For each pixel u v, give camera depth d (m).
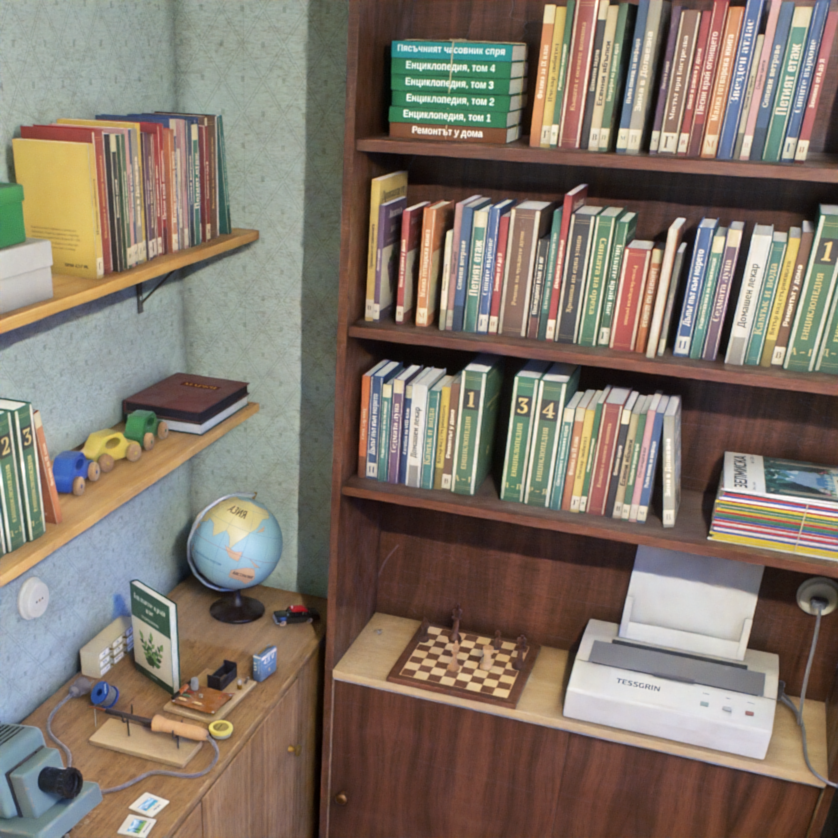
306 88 2.096
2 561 1.658
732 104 1.645
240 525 2.329
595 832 2.323
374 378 2.066
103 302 2.099
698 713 2.093
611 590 2.332
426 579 2.484
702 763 2.150
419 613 2.533
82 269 1.746
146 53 2.059
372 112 1.858
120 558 2.374
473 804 2.387
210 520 2.346
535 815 2.340
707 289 1.781
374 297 1.986
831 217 1.668
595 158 1.698
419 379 2.068
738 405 2.060
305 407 2.417
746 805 2.159
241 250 2.298
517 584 2.406
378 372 2.096
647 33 1.641
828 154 1.797
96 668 2.235
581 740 2.227
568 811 2.322
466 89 1.779
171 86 2.167
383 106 1.902
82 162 1.659
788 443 2.060
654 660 2.197
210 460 2.572
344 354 1.989
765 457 2.038
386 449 2.121
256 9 2.061
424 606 2.520
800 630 2.223
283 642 2.397
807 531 1.883
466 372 1.994
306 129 2.132
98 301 2.082
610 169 1.949
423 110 1.814
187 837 1.912
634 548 2.269
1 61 1.688
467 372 1.993
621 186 1.955
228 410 2.287
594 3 1.653
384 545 2.481
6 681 2.058
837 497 1.869
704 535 1.969
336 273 2.247
